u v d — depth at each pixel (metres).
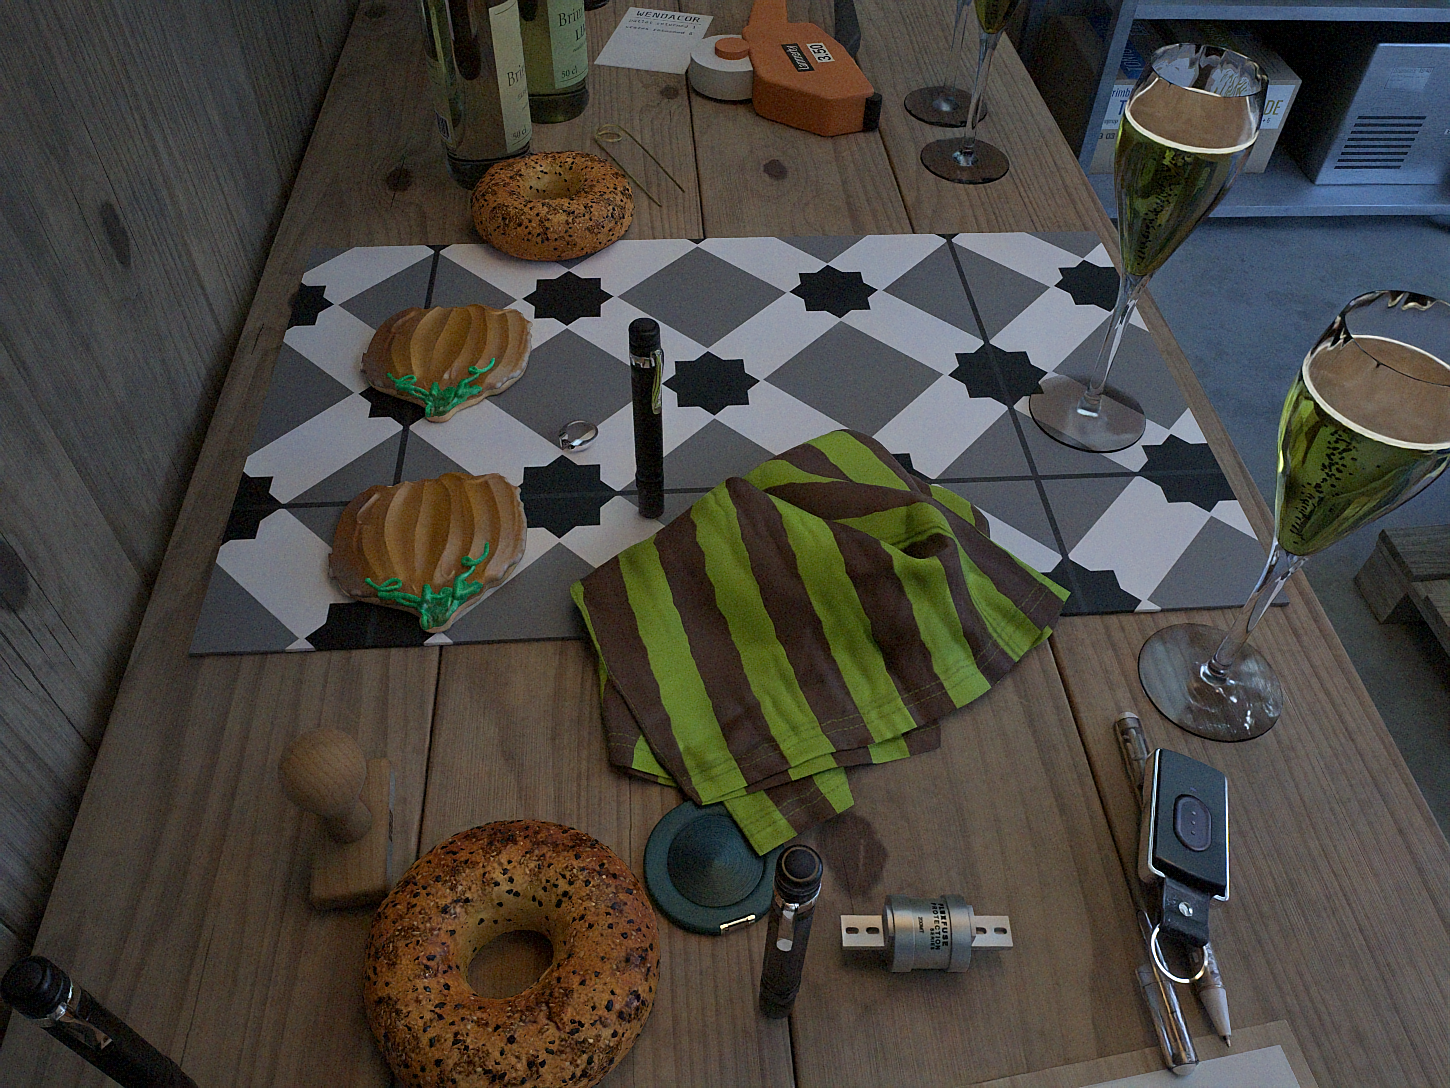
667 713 0.497
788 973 0.380
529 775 0.485
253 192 0.760
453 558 0.548
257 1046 0.407
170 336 0.617
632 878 0.425
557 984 0.391
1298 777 0.494
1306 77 2.319
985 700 0.517
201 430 0.656
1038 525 0.588
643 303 0.709
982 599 0.534
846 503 0.542
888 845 0.467
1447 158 2.289
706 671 0.510
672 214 0.784
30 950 0.453
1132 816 0.479
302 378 0.652
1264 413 1.962
